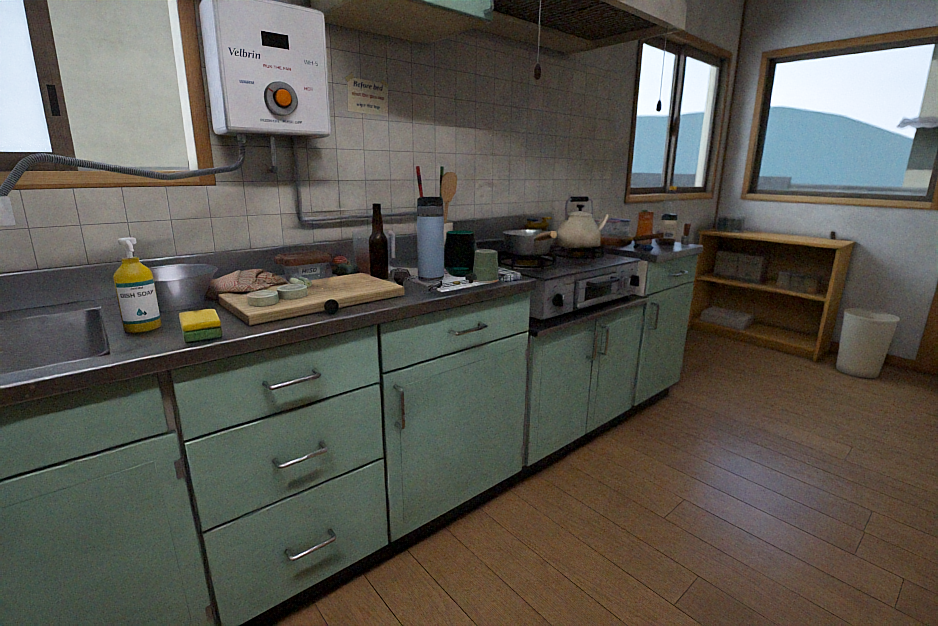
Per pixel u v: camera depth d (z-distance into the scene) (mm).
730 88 3354
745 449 2033
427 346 1303
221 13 1141
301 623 1225
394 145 1711
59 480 814
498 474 1639
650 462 1942
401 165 1748
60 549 835
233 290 1184
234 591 1082
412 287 1381
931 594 1300
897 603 1275
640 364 2153
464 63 1828
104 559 887
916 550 1462
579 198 1960
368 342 1175
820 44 2939
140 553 928
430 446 1393
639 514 1640
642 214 2243
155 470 915
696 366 2925
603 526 1584
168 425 933
